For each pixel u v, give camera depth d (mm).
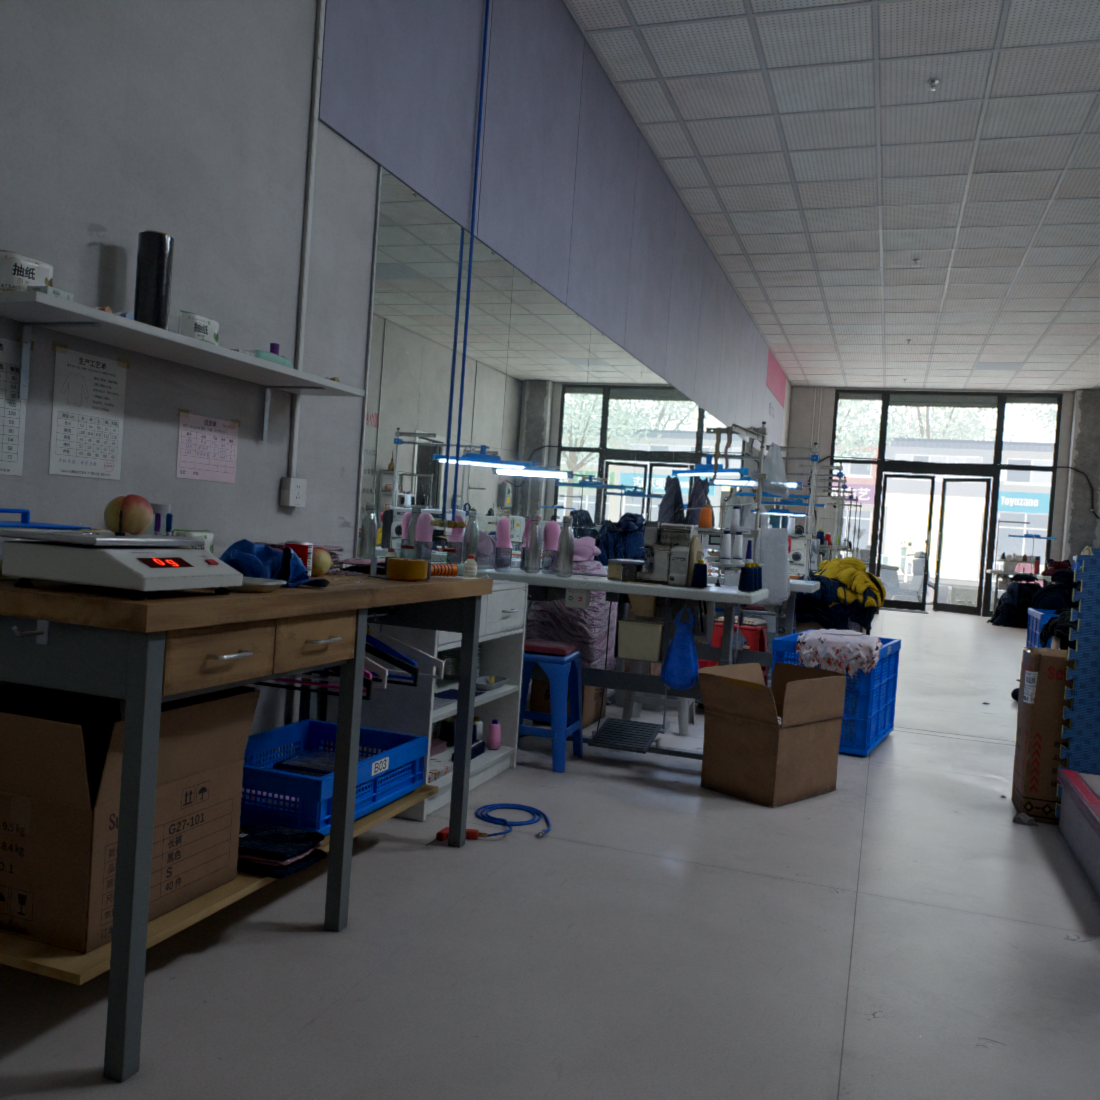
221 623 1748
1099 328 11035
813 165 6858
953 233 8108
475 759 3659
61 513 2193
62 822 1735
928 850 3188
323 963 2100
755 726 3627
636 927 2406
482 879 2657
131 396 2367
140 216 2353
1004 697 6785
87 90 2177
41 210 2085
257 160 2754
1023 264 8830
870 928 2501
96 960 1706
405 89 3492
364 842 2890
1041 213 7498
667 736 4700
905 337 12194
